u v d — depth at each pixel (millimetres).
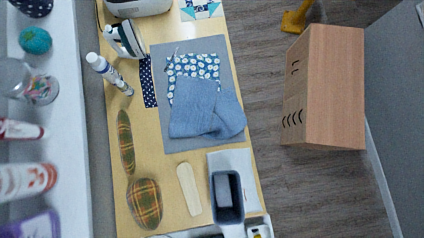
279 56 2053
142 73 1063
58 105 501
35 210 459
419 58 1366
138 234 930
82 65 893
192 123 986
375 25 1636
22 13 542
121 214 944
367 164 1876
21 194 382
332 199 1821
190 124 987
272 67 2033
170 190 963
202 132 962
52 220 430
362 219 1795
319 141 1469
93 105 926
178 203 954
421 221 1520
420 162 1468
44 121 494
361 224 1788
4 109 490
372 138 1834
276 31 2100
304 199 1819
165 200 956
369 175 1859
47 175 436
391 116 1629
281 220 1787
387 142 1699
